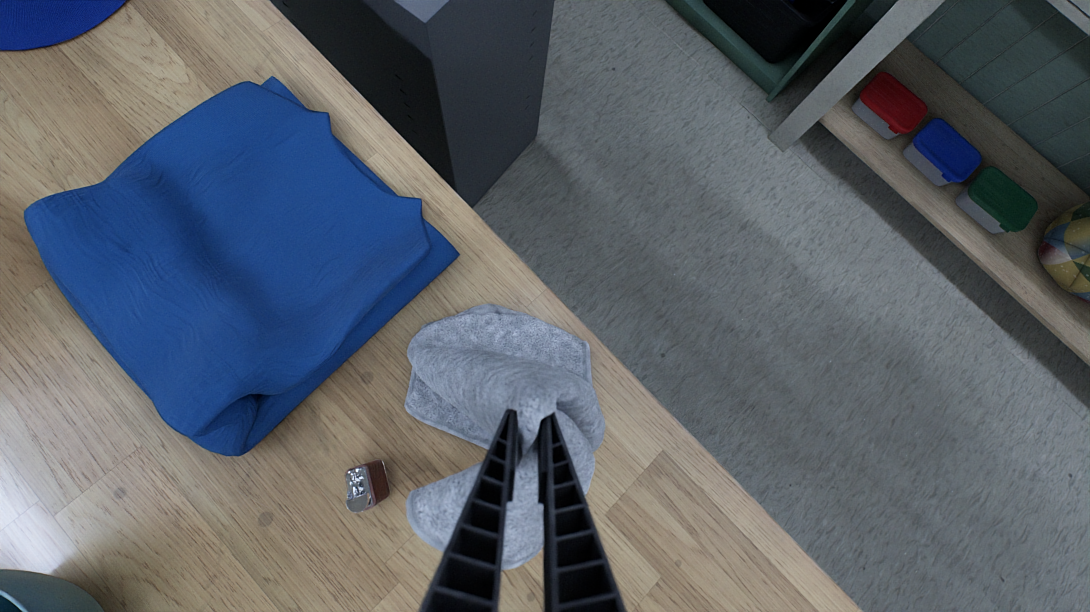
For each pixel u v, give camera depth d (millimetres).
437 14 759
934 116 1571
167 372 462
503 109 1216
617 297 1482
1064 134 1560
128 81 583
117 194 487
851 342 1527
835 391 1483
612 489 529
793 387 1472
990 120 1590
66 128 561
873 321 1552
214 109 534
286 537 486
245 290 502
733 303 1517
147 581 466
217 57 602
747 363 1475
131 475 485
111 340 468
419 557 494
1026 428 1519
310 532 490
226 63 601
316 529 491
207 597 468
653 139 1626
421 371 419
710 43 1744
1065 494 1481
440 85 899
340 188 570
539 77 1282
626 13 1737
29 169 546
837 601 526
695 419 1418
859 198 1655
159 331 474
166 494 484
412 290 540
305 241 542
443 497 224
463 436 522
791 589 524
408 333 546
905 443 1467
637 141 1618
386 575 488
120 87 580
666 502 532
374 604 481
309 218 552
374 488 452
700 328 1486
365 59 993
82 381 501
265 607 471
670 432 550
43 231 453
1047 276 1471
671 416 555
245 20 618
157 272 481
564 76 1648
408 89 978
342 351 514
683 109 1666
